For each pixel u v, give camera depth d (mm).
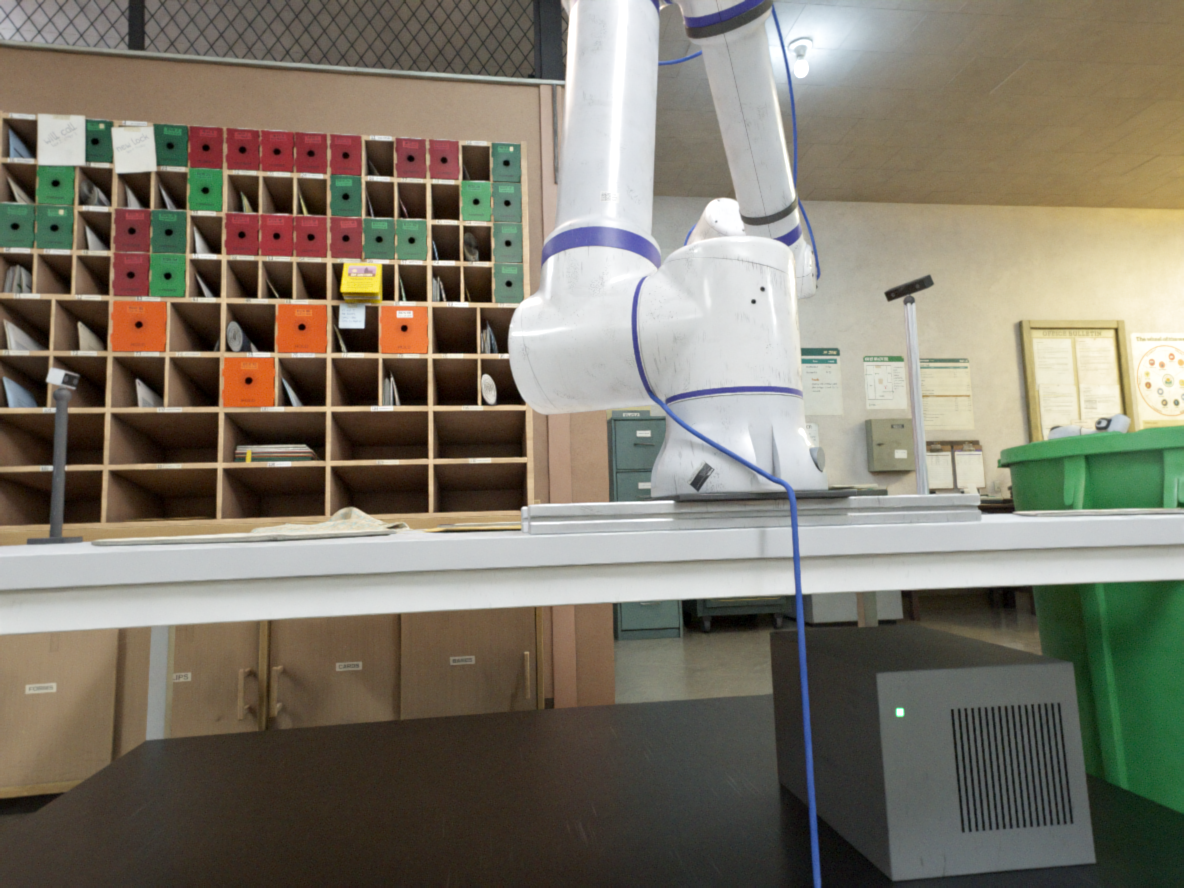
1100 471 1510
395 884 1020
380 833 1188
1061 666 1060
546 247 947
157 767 1567
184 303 2186
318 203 2392
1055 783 1039
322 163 2274
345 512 1696
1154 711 1451
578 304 882
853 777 1087
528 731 1722
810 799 678
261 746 1683
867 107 4321
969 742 1027
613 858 1074
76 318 2235
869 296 5553
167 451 2475
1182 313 5920
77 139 2176
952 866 1005
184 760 1606
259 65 2673
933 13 3540
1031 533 804
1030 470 1674
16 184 2214
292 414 2213
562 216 957
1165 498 1395
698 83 4022
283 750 1646
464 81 2789
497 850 1112
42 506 2305
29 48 2573
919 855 1000
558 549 726
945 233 5699
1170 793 1433
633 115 979
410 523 2202
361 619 2141
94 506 2426
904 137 4682
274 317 2297
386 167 2437
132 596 674
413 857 1099
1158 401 5803
